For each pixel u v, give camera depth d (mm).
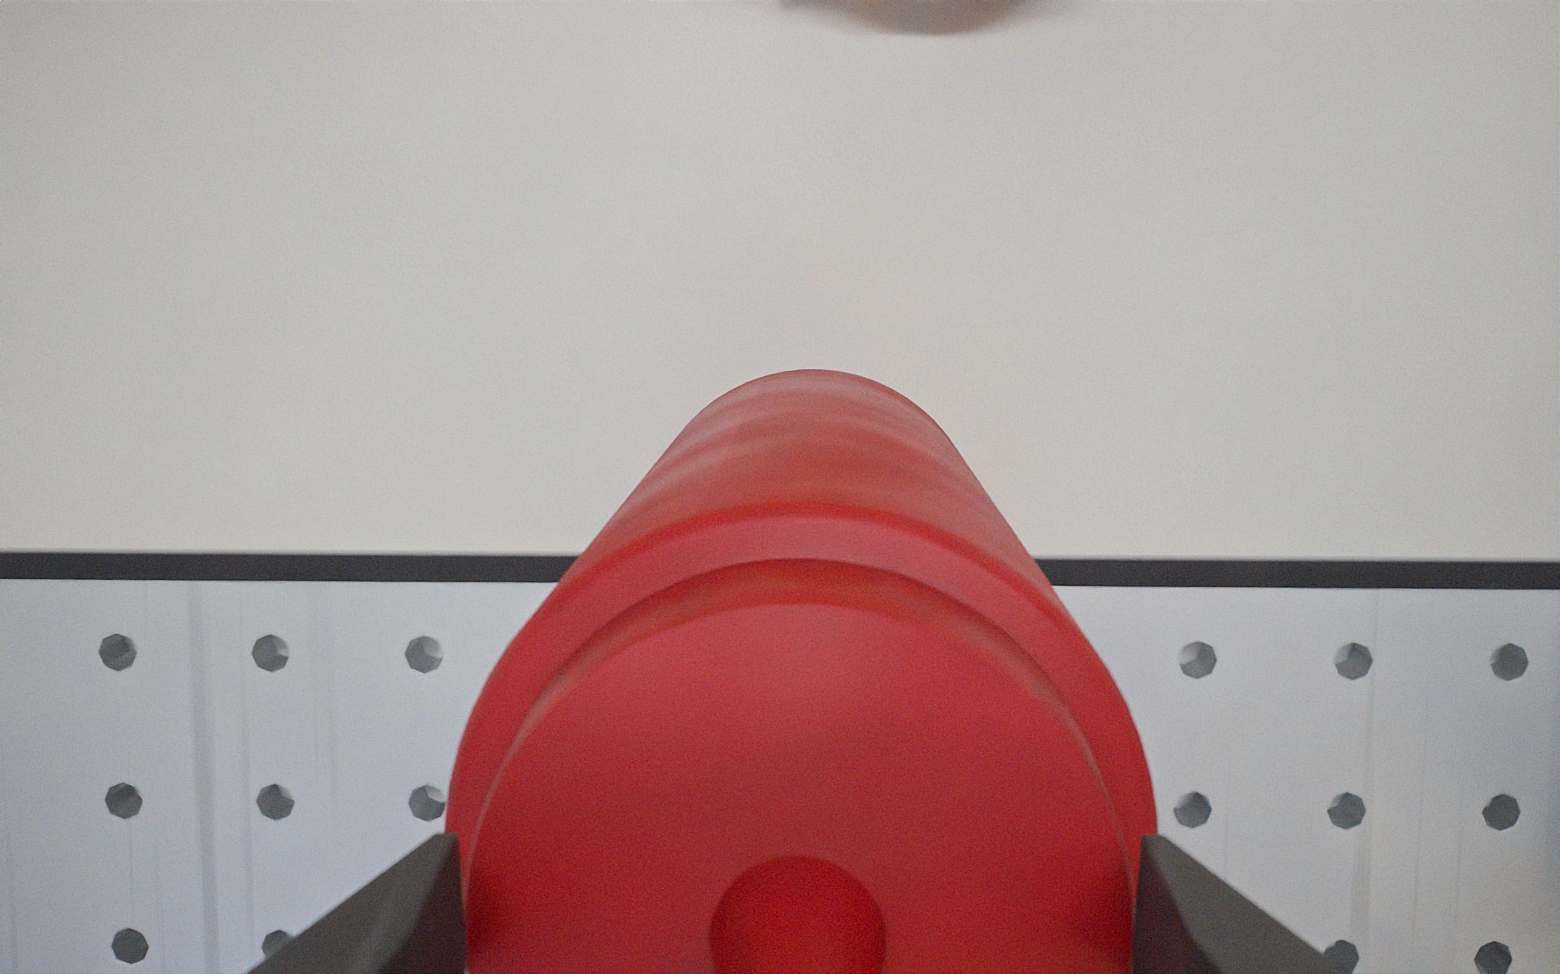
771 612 123
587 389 298
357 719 306
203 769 308
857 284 295
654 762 124
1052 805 124
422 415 299
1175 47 289
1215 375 296
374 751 307
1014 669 126
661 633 123
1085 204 293
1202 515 299
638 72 291
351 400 298
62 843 310
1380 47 289
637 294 296
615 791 124
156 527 302
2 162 294
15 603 304
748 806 124
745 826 124
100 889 310
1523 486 297
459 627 304
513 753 125
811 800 124
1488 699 303
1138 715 304
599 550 146
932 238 294
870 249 294
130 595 304
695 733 124
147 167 294
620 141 293
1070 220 293
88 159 294
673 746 124
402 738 306
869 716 123
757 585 128
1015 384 296
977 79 291
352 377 298
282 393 298
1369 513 298
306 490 300
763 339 296
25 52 292
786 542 137
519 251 295
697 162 293
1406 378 295
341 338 297
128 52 292
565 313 296
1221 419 297
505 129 293
